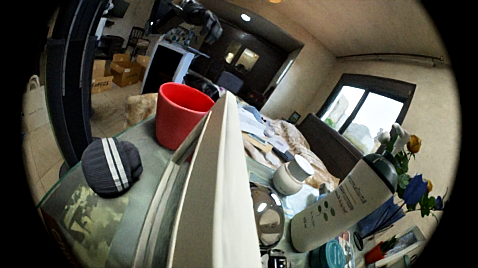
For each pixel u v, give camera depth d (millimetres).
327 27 1565
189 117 164
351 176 142
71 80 126
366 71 1331
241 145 62
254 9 2088
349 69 1807
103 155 73
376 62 1101
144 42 2233
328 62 2417
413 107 437
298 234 152
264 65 4574
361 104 1367
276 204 140
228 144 52
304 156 1178
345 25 1150
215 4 2984
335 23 1296
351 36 1271
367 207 86
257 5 2032
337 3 836
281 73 3848
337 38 1647
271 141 1264
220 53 4455
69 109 152
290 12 1849
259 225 115
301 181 244
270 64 4535
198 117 173
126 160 91
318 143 1730
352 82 1641
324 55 2363
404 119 561
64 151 139
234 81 3460
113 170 74
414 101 420
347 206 114
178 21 286
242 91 5065
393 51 652
